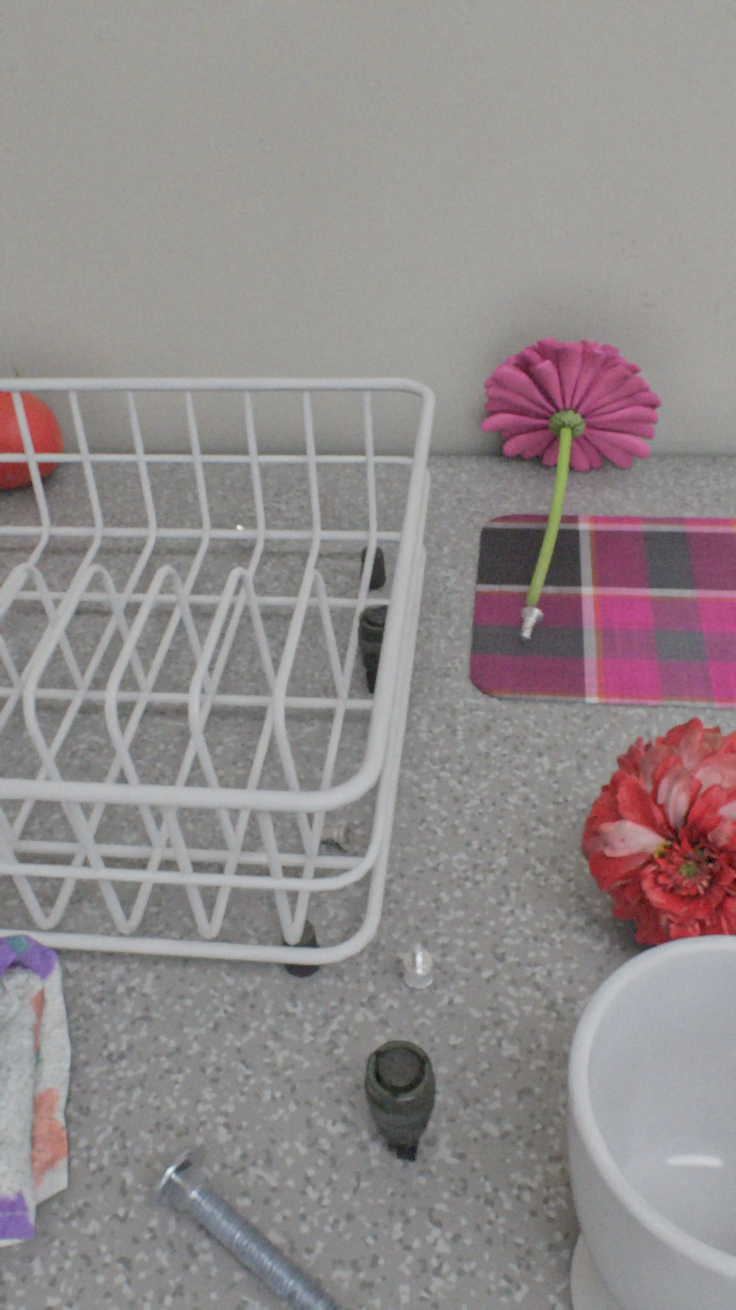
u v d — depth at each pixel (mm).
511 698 515
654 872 362
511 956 408
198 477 577
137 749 505
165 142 600
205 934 385
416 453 478
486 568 594
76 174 616
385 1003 396
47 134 604
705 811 352
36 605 595
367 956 412
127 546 635
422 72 564
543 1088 368
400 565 414
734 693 507
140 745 507
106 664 553
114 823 470
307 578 430
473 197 600
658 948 272
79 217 632
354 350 664
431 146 586
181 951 390
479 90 566
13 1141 344
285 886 355
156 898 438
